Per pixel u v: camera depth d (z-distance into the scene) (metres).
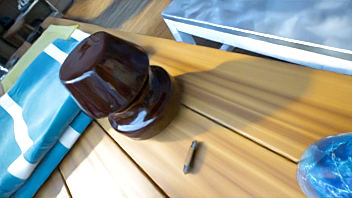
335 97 0.133
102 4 2.262
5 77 0.608
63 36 0.519
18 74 0.554
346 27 0.216
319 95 0.139
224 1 0.350
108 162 0.210
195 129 0.176
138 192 0.173
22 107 0.367
